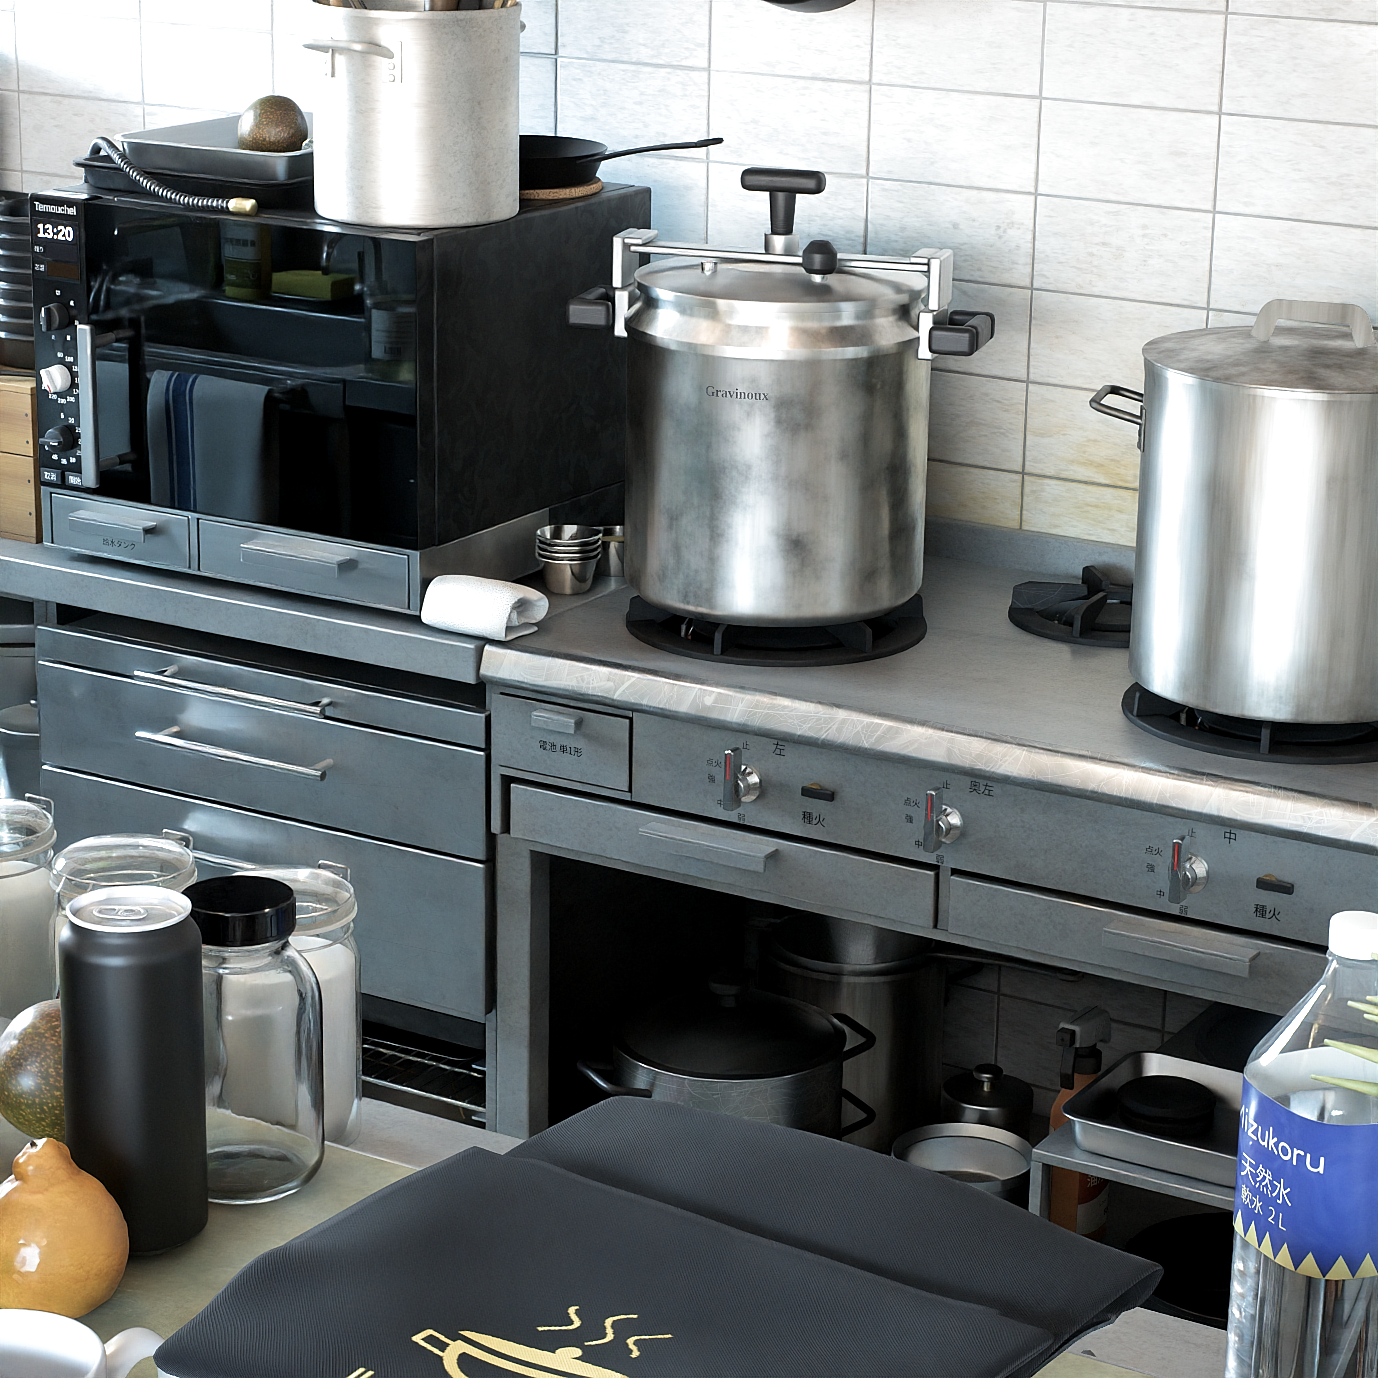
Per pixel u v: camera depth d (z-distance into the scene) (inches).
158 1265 63.52
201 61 162.13
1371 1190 69.72
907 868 125.77
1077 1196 137.11
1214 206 137.67
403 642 134.13
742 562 129.47
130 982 61.83
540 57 152.37
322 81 132.81
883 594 131.41
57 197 138.88
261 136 142.50
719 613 130.38
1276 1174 70.51
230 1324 49.43
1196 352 120.86
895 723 123.98
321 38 132.12
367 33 130.65
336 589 136.44
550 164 139.86
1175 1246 133.36
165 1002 62.20
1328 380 116.99
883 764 125.12
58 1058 66.74
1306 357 119.31
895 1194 53.61
